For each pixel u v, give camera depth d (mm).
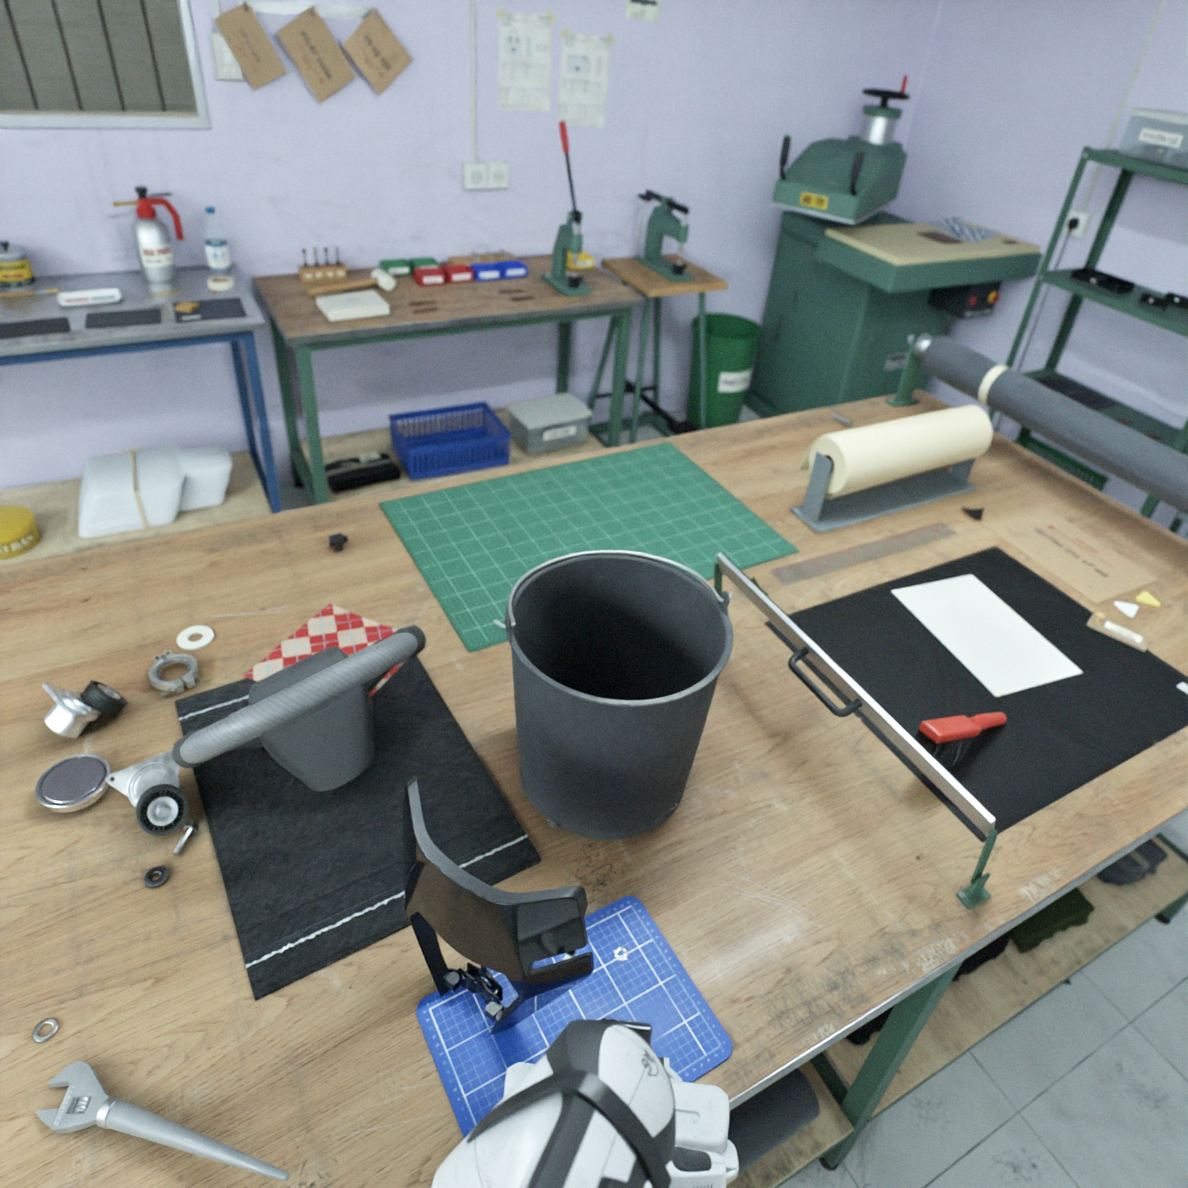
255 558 1549
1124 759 1318
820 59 3572
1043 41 3361
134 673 1290
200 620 1400
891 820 1184
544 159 3221
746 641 1475
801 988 976
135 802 1055
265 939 965
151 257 2612
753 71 3450
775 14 3363
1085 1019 1866
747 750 1270
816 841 1145
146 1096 831
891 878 1107
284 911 995
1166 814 1234
